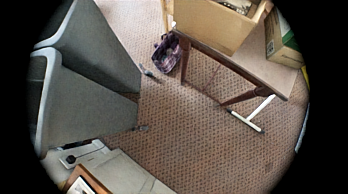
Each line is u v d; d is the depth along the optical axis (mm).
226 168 945
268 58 346
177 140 1025
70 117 326
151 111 1090
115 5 1371
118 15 1332
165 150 1019
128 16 1314
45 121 231
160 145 1030
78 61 410
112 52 542
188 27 341
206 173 954
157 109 1089
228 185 917
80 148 835
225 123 1013
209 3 246
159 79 1139
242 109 1020
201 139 1008
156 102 1101
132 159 1029
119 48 610
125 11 1334
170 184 963
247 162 936
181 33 403
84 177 525
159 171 991
